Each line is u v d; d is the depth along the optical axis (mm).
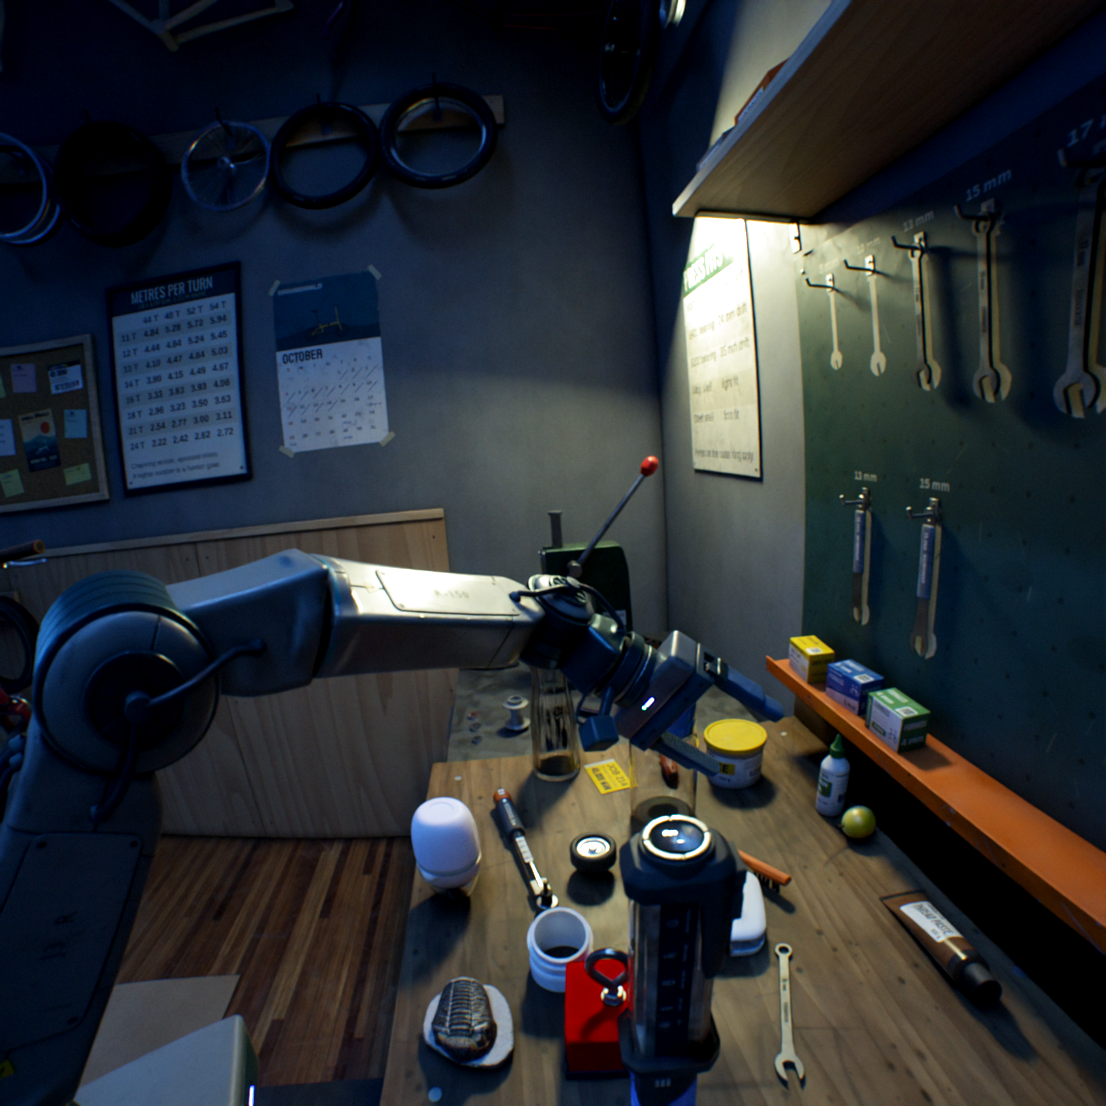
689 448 1598
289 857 1870
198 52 1455
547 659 500
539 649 495
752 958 502
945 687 610
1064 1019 392
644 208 1712
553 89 1603
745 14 880
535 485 1845
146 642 238
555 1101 375
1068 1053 370
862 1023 410
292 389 1707
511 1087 387
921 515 617
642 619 1965
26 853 215
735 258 1125
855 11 364
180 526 1743
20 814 212
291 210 1596
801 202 756
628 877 244
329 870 1813
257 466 1739
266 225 1595
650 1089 276
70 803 227
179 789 1903
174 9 1424
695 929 248
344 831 1998
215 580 310
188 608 269
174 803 1912
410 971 515
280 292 1644
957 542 582
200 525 1751
